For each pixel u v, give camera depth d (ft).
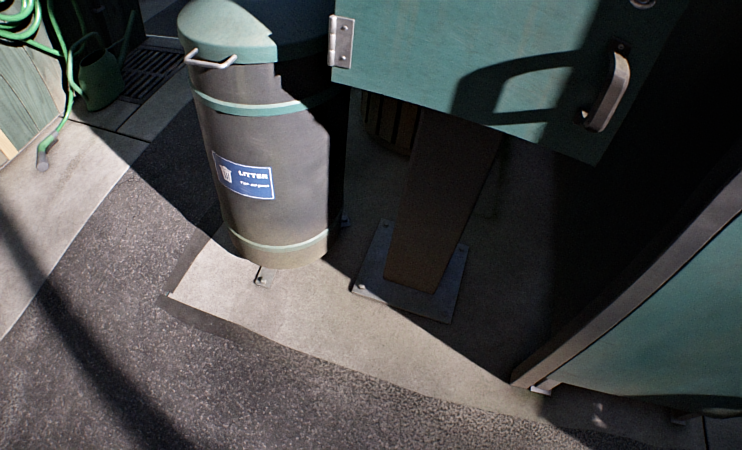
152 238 3.510
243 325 3.162
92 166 3.938
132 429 2.525
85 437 2.405
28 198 3.586
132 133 4.281
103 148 4.109
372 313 3.352
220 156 2.382
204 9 1.753
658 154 2.011
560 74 1.352
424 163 2.368
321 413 2.835
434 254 3.009
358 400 2.923
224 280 3.368
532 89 1.446
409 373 3.088
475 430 2.857
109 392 2.650
